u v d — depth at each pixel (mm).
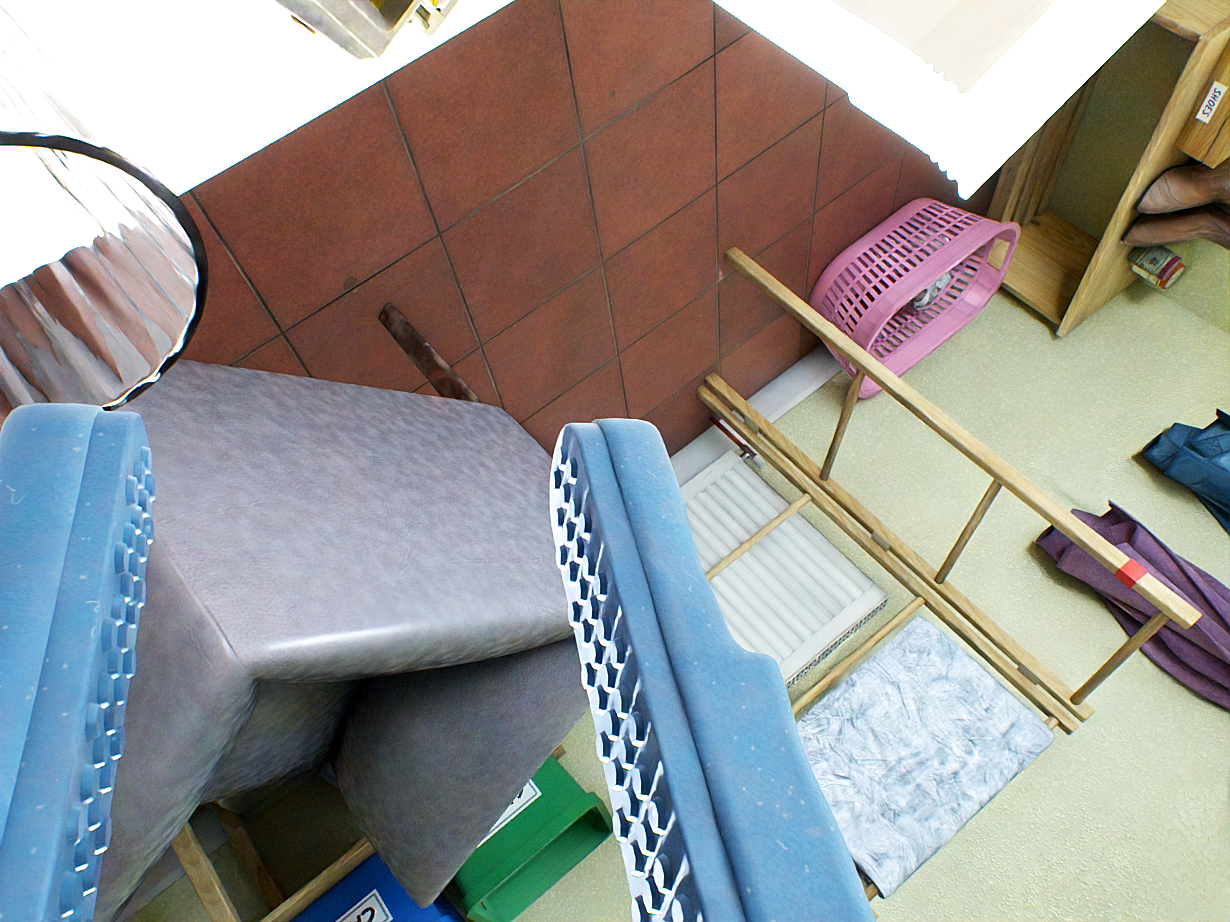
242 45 284
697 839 81
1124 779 2256
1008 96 192
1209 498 2482
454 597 1032
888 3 192
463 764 1417
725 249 2227
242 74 290
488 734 1391
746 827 82
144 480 101
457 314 1796
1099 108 2681
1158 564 2312
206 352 1500
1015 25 181
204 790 946
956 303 2834
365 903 1940
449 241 1663
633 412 2456
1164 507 2563
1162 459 2521
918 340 2798
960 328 2818
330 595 912
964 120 188
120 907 969
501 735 1394
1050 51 191
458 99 1485
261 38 287
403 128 1456
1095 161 2789
